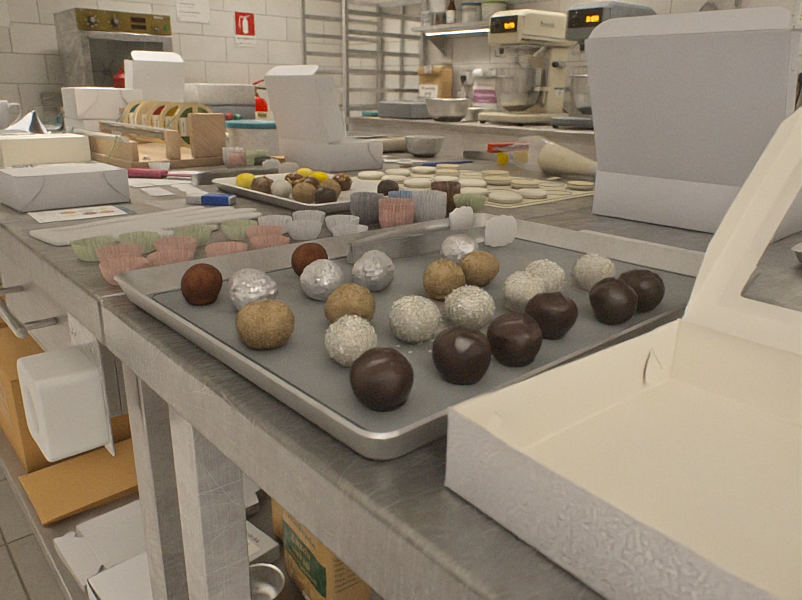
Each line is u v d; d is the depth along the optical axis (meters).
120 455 1.430
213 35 3.955
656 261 0.561
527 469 0.209
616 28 0.694
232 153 1.171
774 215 0.339
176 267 0.485
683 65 0.651
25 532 1.561
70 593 1.061
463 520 0.231
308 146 1.216
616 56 0.697
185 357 0.366
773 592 0.198
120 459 1.415
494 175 1.115
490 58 3.625
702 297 0.336
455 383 0.328
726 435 0.290
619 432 0.291
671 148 0.711
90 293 0.481
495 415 0.257
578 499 0.194
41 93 3.420
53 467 1.381
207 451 0.474
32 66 3.364
